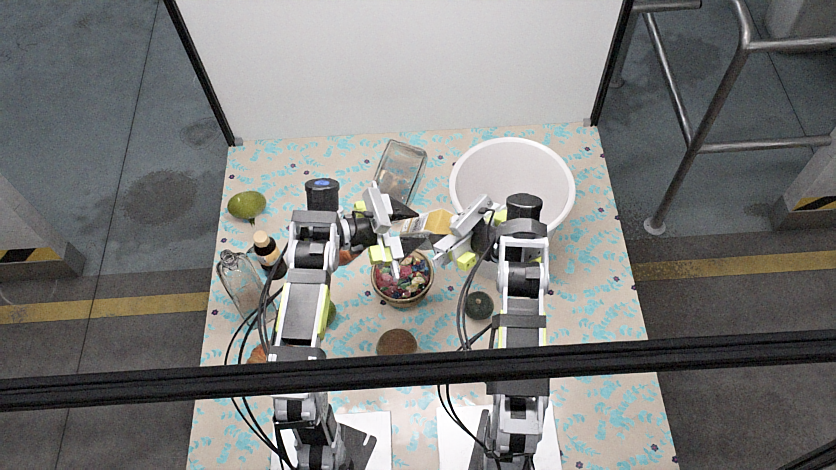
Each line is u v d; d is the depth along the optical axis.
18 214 2.277
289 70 1.659
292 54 1.615
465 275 1.643
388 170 1.681
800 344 0.500
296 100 1.751
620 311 1.585
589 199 1.752
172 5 1.452
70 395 0.487
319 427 1.163
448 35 1.590
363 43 1.597
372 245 1.230
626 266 1.647
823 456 0.844
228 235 1.718
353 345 1.554
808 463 0.885
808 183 2.445
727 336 0.499
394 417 1.465
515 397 1.051
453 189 1.457
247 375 0.496
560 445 1.427
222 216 1.749
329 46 1.599
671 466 1.400
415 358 0.495
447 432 1.431
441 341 1.555
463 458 1.402
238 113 1.782
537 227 1.084
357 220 1.214
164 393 0.487
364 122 1.840
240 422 1.467
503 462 1.313
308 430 1.177
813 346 0.494
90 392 0.487
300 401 1.052
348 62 1.647
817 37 1.884
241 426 1.462
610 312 1.584
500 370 0.489
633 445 1.424
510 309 1.040
